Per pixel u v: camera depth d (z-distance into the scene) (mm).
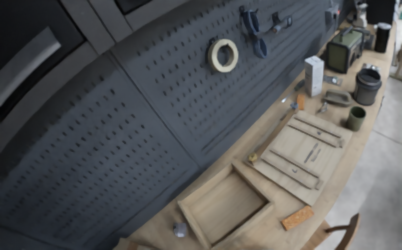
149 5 236
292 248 455
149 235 687
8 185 329
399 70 1397
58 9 167
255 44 620
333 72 901
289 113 800
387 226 775
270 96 896
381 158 1126
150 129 559
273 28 647
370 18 1016
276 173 658
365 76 657
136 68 453
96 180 510
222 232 580
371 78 635
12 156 321
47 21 165
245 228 510
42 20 160
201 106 644
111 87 434
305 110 819
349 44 741
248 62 694
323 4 907
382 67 741
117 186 568
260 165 713
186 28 485
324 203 507
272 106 933
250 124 886
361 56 863
